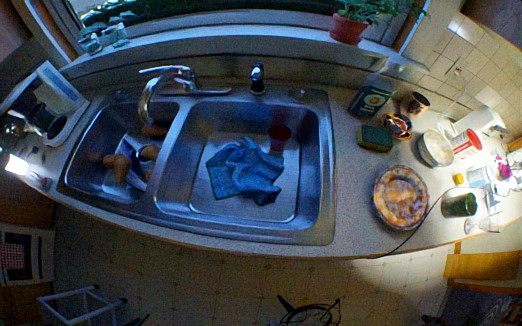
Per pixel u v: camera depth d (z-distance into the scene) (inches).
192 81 18.23
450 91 14.91
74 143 18.14
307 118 20.42
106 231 44.87
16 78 15.00
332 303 34.11
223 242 13.19
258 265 41.38
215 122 24.11
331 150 16.50
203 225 13.76
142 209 14.34
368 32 13.58
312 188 17.05
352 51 13.70
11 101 7.81
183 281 38.86
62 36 11.90
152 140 26.05
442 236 11.59
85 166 19.42
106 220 13.83
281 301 33.46
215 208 21.28
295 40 13.88
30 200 33.03
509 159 13.62
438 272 32.42
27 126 19.62
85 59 15.83
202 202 21.64
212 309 34.61
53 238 38.95
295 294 36.69
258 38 14.20
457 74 11.03
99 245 42.35
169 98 20.47
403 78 16.36
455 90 14.24
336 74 18.87
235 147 21.83
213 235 13.33
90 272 36.96
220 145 25.22
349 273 38.47
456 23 5.21
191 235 13.45
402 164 15.74
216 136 25.93
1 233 15.24
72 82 21.26
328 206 14.19
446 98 16.07
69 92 16.76
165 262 41.44
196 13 14.07
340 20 10.83
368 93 14.60
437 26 7.03
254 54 18.54
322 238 12.98
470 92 12.89
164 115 23.42
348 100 19.80
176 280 38.90
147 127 24.20
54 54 13.39
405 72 15.31
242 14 13.86
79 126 19.70
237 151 21.83
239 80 21.60
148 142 25.92
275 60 18.37
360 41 12.81
